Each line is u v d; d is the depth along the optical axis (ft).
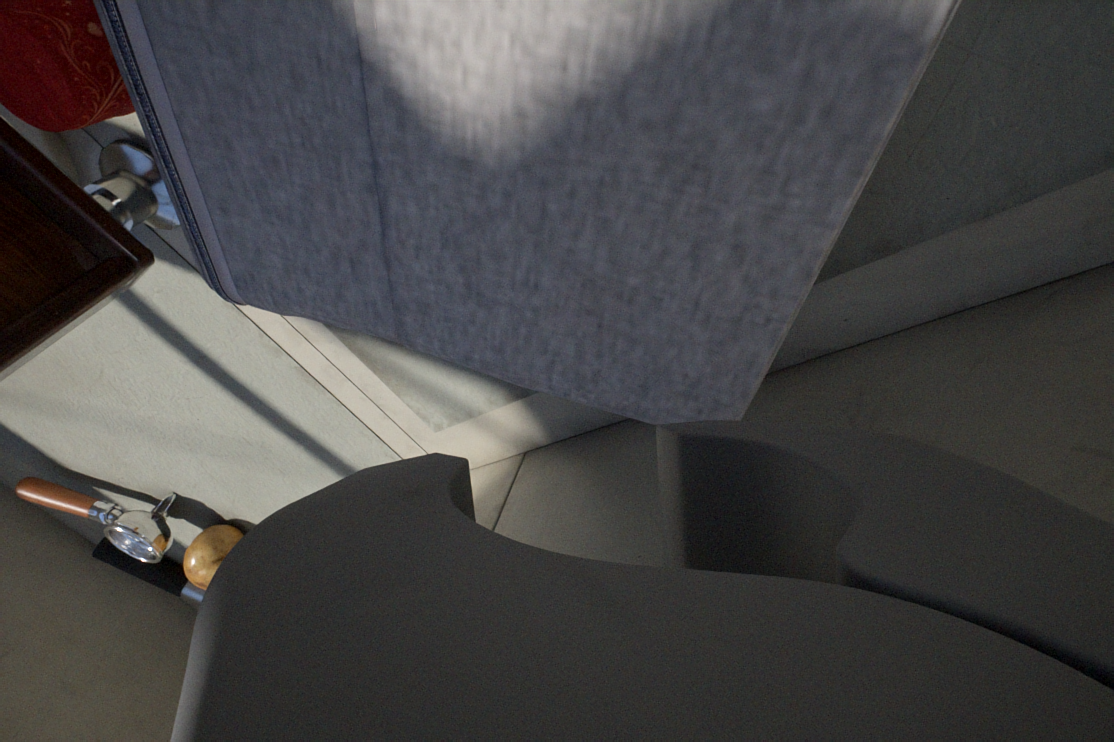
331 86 0.616
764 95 0.508
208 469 2.210
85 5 0.837
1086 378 0.844
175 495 2.411
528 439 1.614
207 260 0.843
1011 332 0.974
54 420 2.294
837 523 0.211
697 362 0.726
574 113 0.561
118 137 1.333
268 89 0.640
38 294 0.966
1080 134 0.851
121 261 1.013
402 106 0.604
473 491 1.677
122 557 2.806
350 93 0.615
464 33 0.541
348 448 1.870
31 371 2.101
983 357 0.973
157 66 0.664
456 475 0.279
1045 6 0.775
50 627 2.847
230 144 0.703
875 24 0.455
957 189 0.939
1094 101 0.823
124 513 2.343
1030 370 0.905
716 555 0.315
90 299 0.963
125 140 1.331
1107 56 0.789
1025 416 0.858
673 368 0.743
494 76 0.559
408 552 0.184
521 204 0.642
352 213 0.721
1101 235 0.929
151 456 2.267
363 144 0.652
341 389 1.696
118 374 1.958
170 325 1.714
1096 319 0.899
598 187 0.605
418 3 0.535
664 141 0.556
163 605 3.208
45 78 0.820
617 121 0.555
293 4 0.571
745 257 0.614
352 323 0.866
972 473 0.204
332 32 0.579
